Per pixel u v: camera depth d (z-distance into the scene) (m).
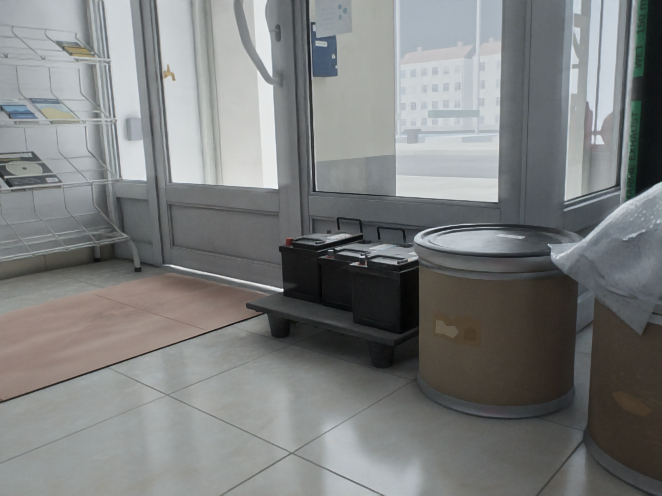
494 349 1.318
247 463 1.194
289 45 2.144
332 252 1.816
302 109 2.170
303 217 2.261
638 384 1.049
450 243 1.429
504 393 1.333
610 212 1.981
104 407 1.459
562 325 1.337
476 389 1.351
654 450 1.043
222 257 2.639
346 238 1.944
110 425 1.367
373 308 1.625
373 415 1.376
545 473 1.129
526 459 1.178
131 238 3.137
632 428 1.070
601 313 1.129
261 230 2.452
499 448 1.220
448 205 1.841
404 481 1.117
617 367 1.087
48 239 2.739
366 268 1.612
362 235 2.005
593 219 1.855
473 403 1.359
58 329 2.039
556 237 1.468
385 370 1.628
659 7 1.431
